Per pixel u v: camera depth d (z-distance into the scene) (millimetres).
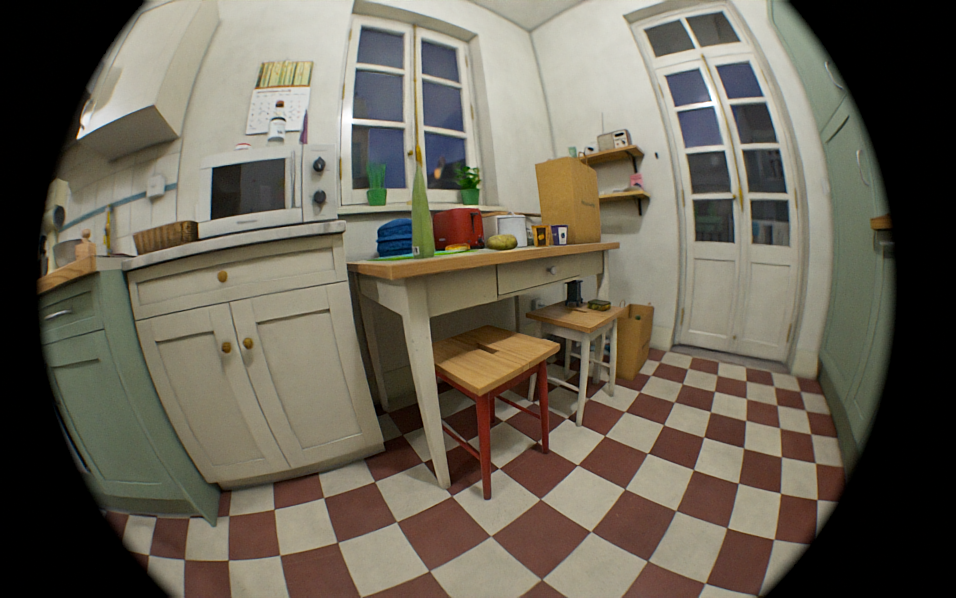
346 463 786
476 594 310
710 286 1213
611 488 578
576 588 280
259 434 553
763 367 813
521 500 616
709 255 1190
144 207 469
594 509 518
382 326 1245
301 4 657
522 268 780
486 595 305
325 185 665
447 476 687
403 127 1327
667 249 1345
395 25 1142
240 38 539
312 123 921
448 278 637
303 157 611
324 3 733
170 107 370
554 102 1776
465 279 666
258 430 552
